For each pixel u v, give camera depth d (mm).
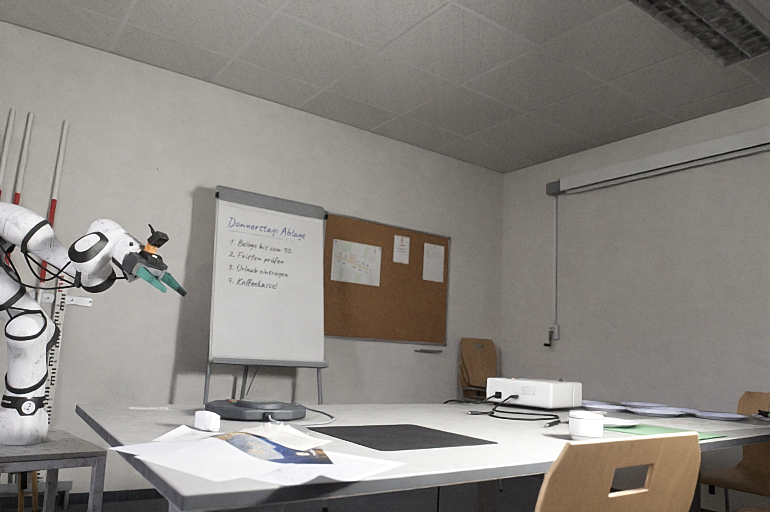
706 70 3219
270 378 3788
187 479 770
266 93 3879
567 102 3756
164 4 2882
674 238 3874
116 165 3365
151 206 3459
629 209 4189
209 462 883
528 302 4853
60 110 3214
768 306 3330
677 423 1864
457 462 1014
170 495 737
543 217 4848
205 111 3716
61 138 3186
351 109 4070
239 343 3162
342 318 4132
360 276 4256
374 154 4470
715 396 3506
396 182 4566
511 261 5077
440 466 969
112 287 3285
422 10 2833
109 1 2869
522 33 2982
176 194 3554
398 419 1624
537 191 4942
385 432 1335
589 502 811
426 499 3671
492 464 1010
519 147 4619
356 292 4223
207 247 3635
